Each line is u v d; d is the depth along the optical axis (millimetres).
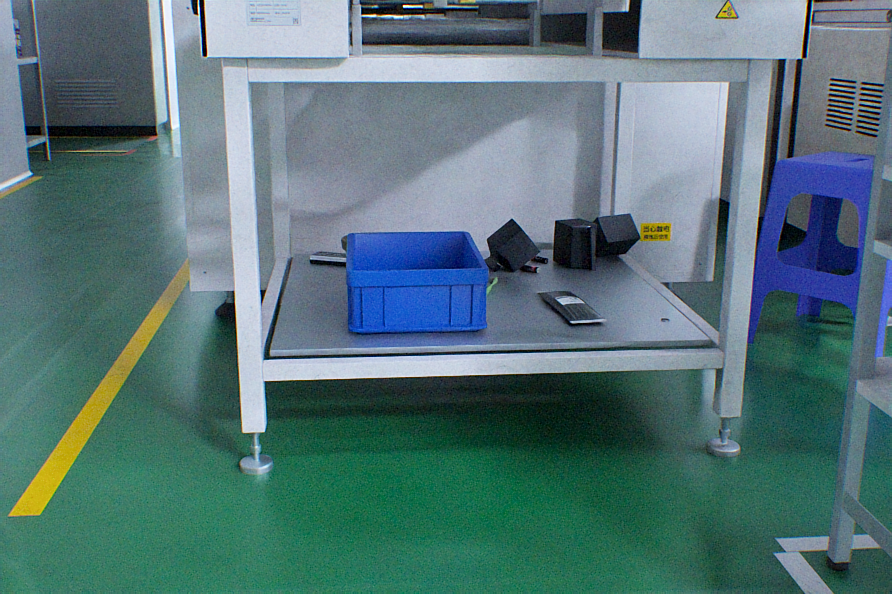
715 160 2642
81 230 3777
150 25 6655
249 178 1628
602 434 1939
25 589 1401
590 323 1930
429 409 2058
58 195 4521
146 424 1974
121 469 1776
